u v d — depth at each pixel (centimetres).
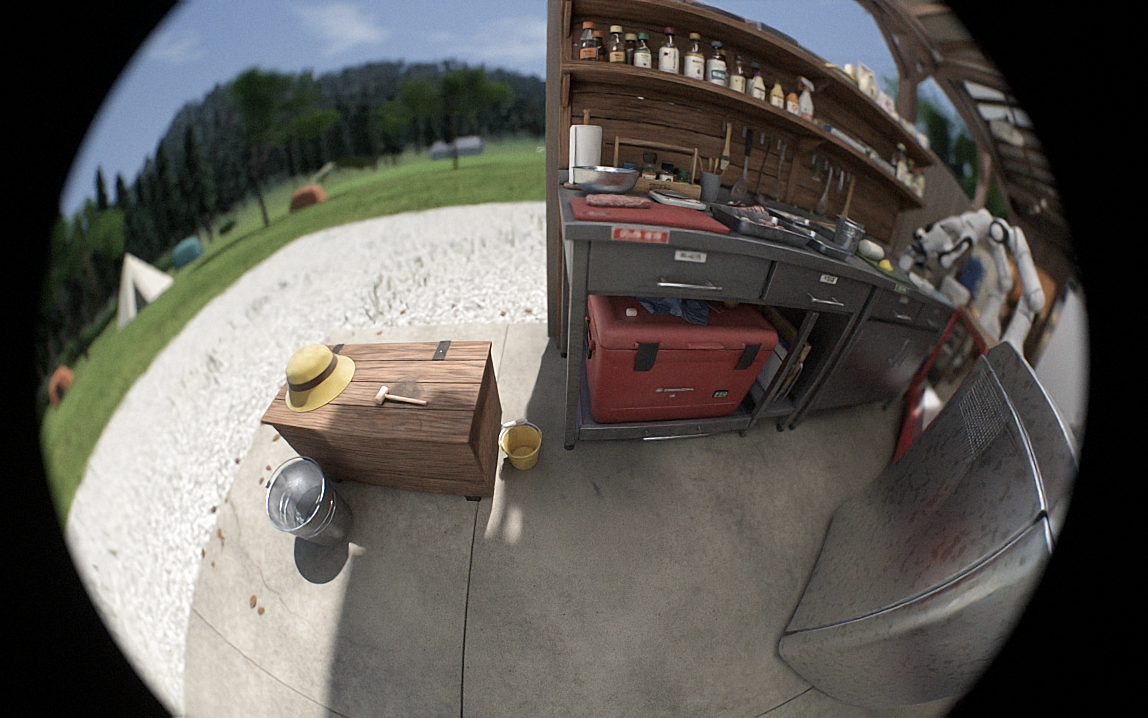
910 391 113.1
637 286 68.2
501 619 64.6
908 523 32.3
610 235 57.1
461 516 90.2
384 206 578.1
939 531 19.8
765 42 46.5
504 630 62.0
